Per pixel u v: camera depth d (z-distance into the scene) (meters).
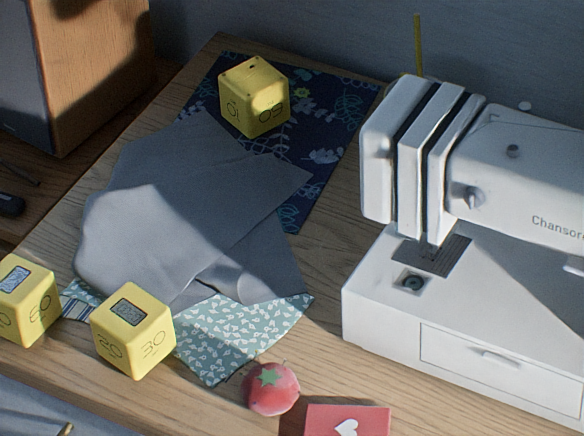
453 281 1.810
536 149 1.659
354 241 1.986
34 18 2.084
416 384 1.824
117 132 2.285
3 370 1.887
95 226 1.990
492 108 1.706
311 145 2.109
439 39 2.157
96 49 2.207
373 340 1.838
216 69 2.226
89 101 2.239
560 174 1.632
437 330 1.773
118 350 1.820
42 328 1.892
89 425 1.906
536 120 1.690
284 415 1.801
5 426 2.007
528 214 1.646
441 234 1.727
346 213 2.021
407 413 1.796
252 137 2.117
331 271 1.952
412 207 1.716
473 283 1.807
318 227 2.006
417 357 1.818
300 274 1.948
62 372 1.858
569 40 2.053
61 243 2.004
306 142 2.113
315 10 2.233
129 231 1.992
